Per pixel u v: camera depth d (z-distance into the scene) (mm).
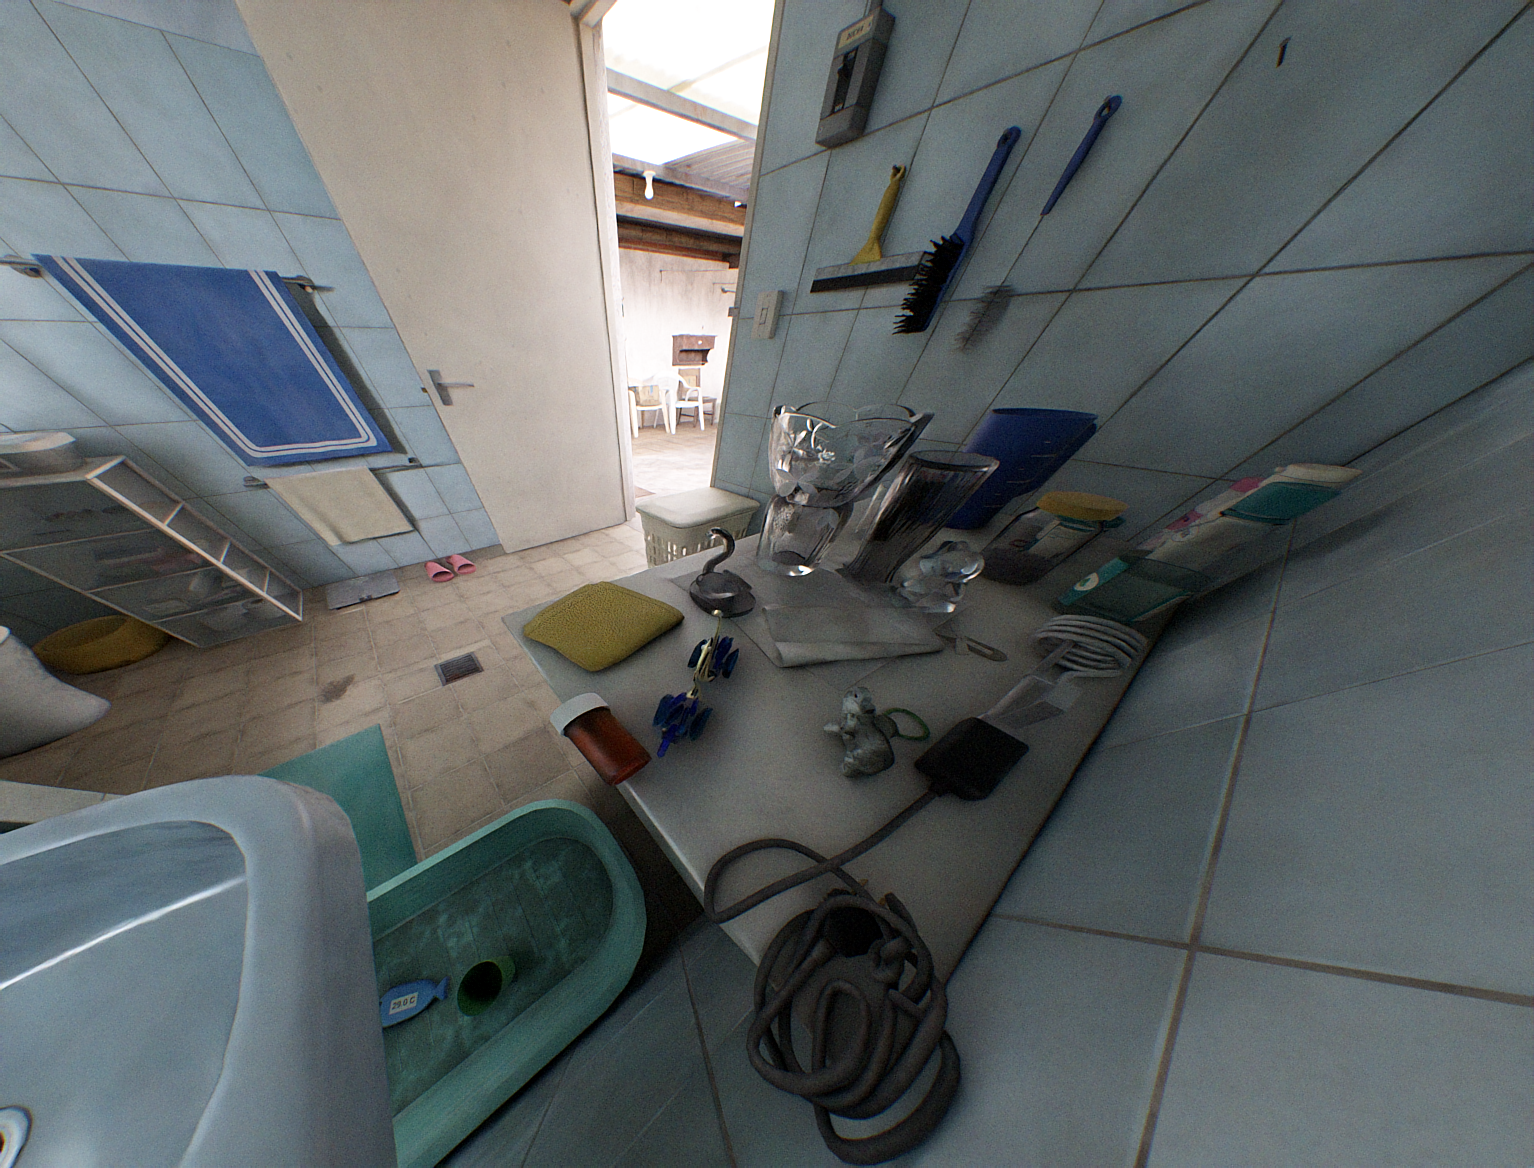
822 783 260
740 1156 172
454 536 1954
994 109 553
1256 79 417
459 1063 569
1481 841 102
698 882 214
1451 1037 79
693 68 1611
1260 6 397
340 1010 168
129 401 1089
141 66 790
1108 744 275
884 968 164
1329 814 133
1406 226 400
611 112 2051
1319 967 102
